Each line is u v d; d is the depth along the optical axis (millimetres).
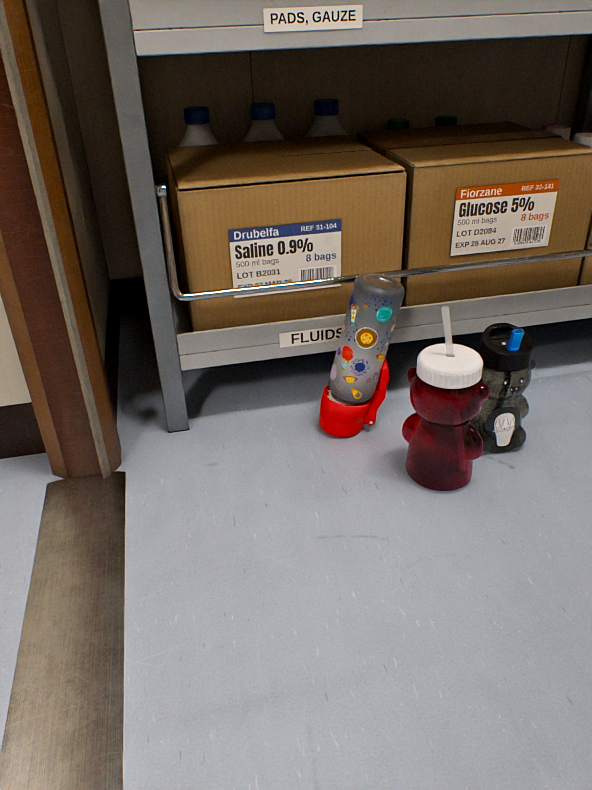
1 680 598
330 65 1143
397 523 759
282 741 540
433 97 1208
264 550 728
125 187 1175
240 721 556
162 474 852
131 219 1206
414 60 1168
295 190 828
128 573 705
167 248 791
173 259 797
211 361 891
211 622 646
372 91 1180
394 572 694
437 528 750
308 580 689
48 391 777
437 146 947
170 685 588
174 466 866
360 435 914
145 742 543
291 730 548
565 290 955
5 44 582
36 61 638
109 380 940
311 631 633
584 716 550
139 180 750
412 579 685
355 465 855
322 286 903
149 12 670
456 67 1190
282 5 692
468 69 1196
